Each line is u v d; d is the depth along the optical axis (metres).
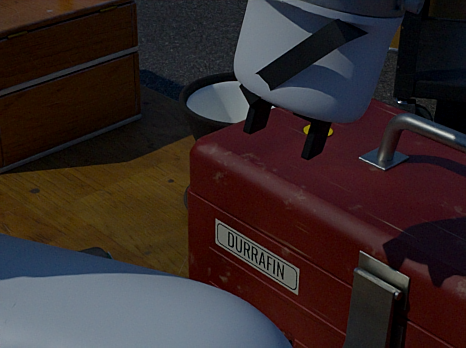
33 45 0.861
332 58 0.405
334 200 0.565
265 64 0.420
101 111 0.956
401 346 0.538
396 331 0.536
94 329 0.249
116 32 0.931
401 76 2.471
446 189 0.578
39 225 0.807
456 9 3.133
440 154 0.621
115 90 0.959
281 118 0.670
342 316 0.571
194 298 0.258
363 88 0.415
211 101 0.821
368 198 0.567
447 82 2.477
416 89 2.481
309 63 0.400
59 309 0.255
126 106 0.980
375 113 0.678
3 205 0.837
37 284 0.263
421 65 2.585
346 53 0.404
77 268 0.271
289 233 0.584
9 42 0.841
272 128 0.655
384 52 0.413
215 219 0.644
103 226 0.806
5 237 0.293
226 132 0.648
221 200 0.630
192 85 0.802
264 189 0.592
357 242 0.539
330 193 0.573
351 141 0.637
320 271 0.573
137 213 0.826
